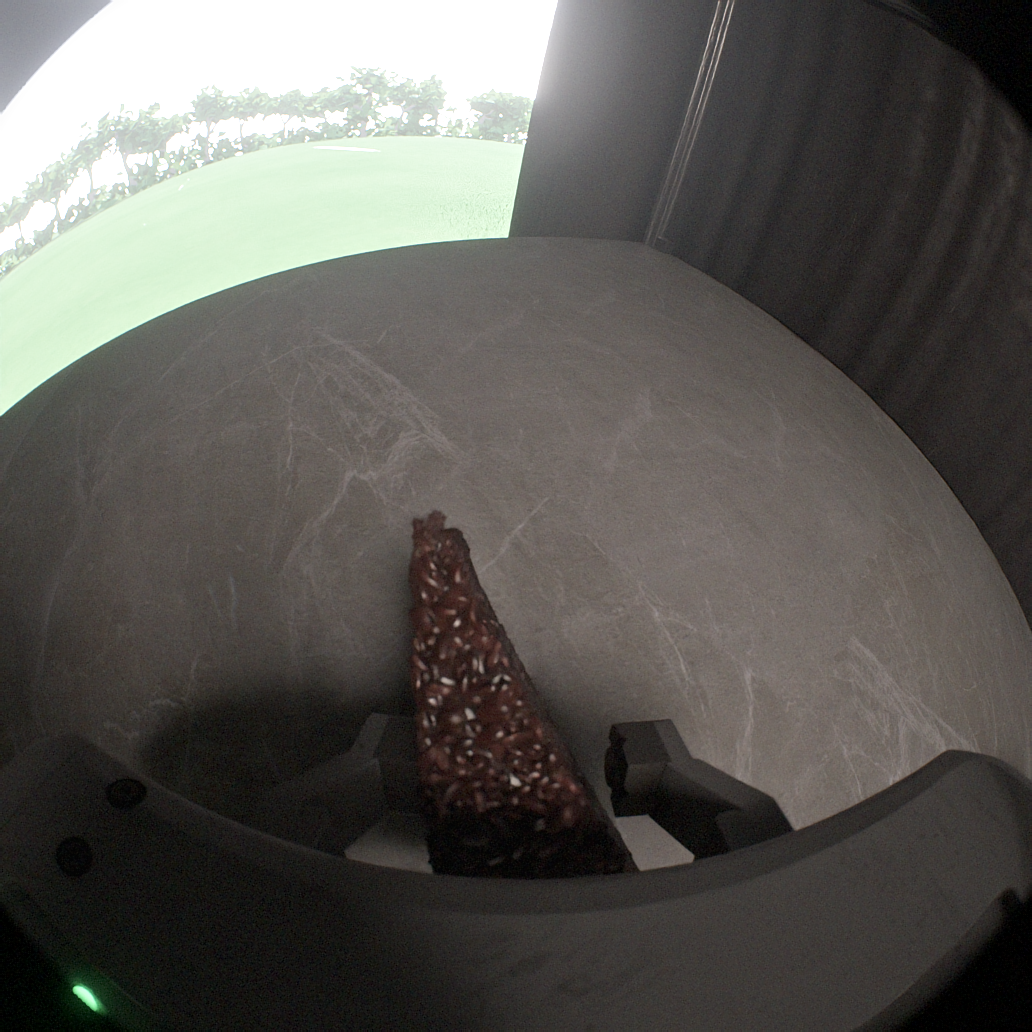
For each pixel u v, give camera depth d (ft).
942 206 0.649
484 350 0.955
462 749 0.204
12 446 0.504
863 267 1.254
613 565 0.633
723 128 1.391
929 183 0.637
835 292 1.472
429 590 0.225
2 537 0.372
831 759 0.454
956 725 0.476
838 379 1.522
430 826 0.192
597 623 0.567
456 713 0.208
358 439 0.708
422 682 0.214
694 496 0.764
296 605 0.504
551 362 0.969
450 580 0.224
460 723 0.207
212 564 0.508
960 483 1.206
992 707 0.498
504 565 0.602
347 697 0.446
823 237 1.365
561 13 1.463
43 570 0.390
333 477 0.647
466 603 0.218
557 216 2.967
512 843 0.189
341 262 1.252
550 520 0.667
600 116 2.061
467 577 0.238
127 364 0.764
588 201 2.645
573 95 2.073
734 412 1.007
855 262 1.280
